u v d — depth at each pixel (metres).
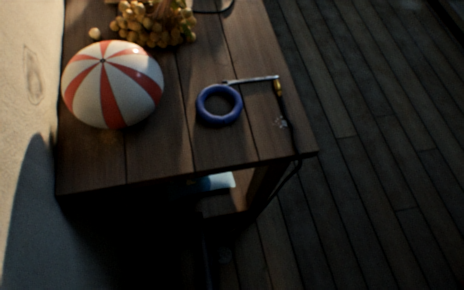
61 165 0.672
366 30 2.167
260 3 0.958
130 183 0.663
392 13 2.268
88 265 0.771
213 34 0.884
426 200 1.588
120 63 0.617
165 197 1.297
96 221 0.885
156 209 1.271
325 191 1.582
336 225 1.502
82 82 0.602
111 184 0.657
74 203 0.747
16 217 0.499
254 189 1.092
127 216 0.998
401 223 1.523
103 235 0.928
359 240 1.474
